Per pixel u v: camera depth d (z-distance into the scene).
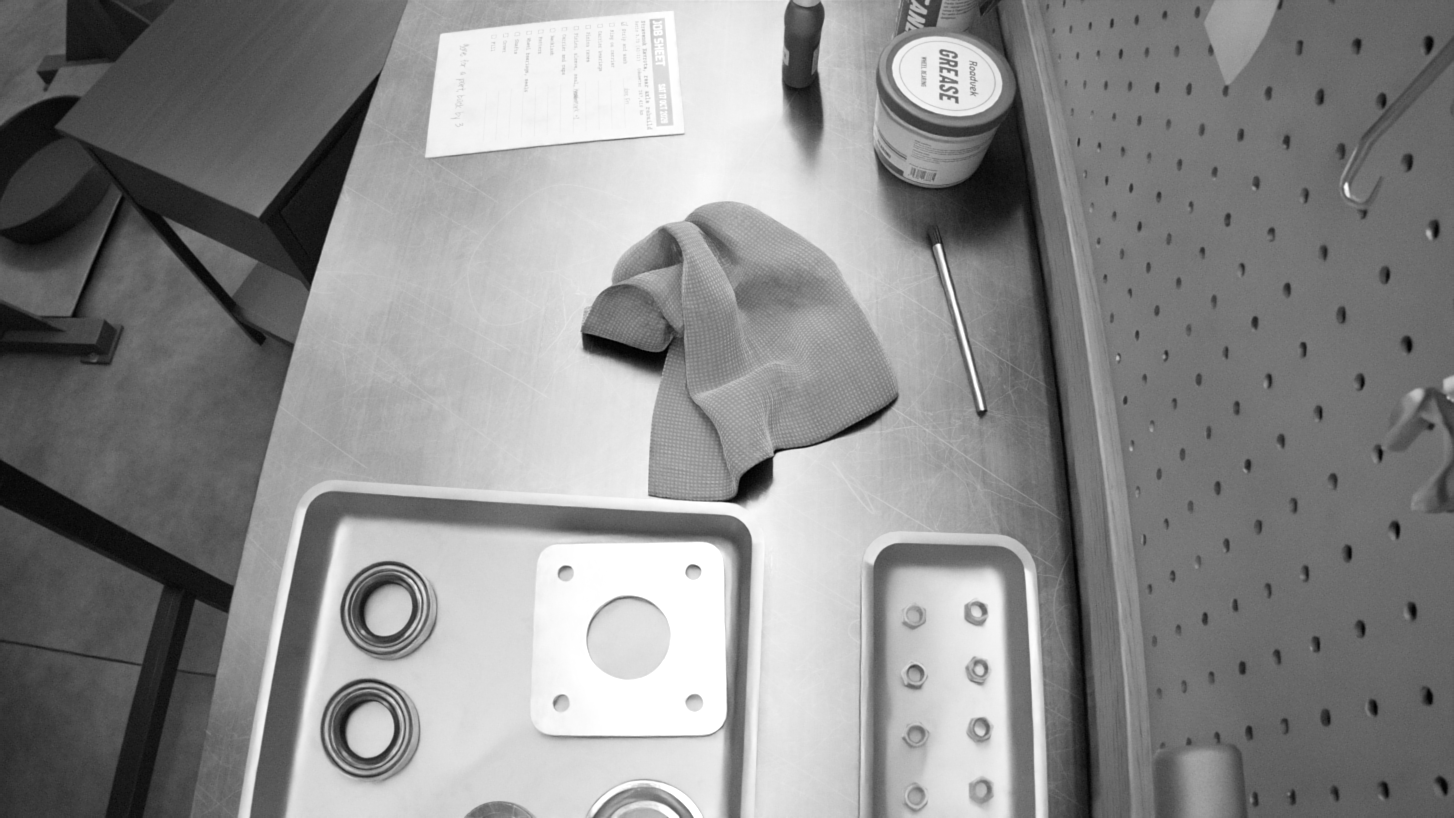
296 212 1.072
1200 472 0.366
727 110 0.721
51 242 1.705
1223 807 0.242
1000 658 0.532
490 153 0.705
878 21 0.767
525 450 0.595
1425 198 0.226
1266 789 0.290
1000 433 0.597
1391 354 0.242
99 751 1.330
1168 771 0.255
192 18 1.162
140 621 1.429
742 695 0.503
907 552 0.549
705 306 0.578
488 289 0.649
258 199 1.010
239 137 1.055
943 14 0.682
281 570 0.560
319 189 1.096
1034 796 0.476
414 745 0.506
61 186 1.767
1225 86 0.347
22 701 1.361
